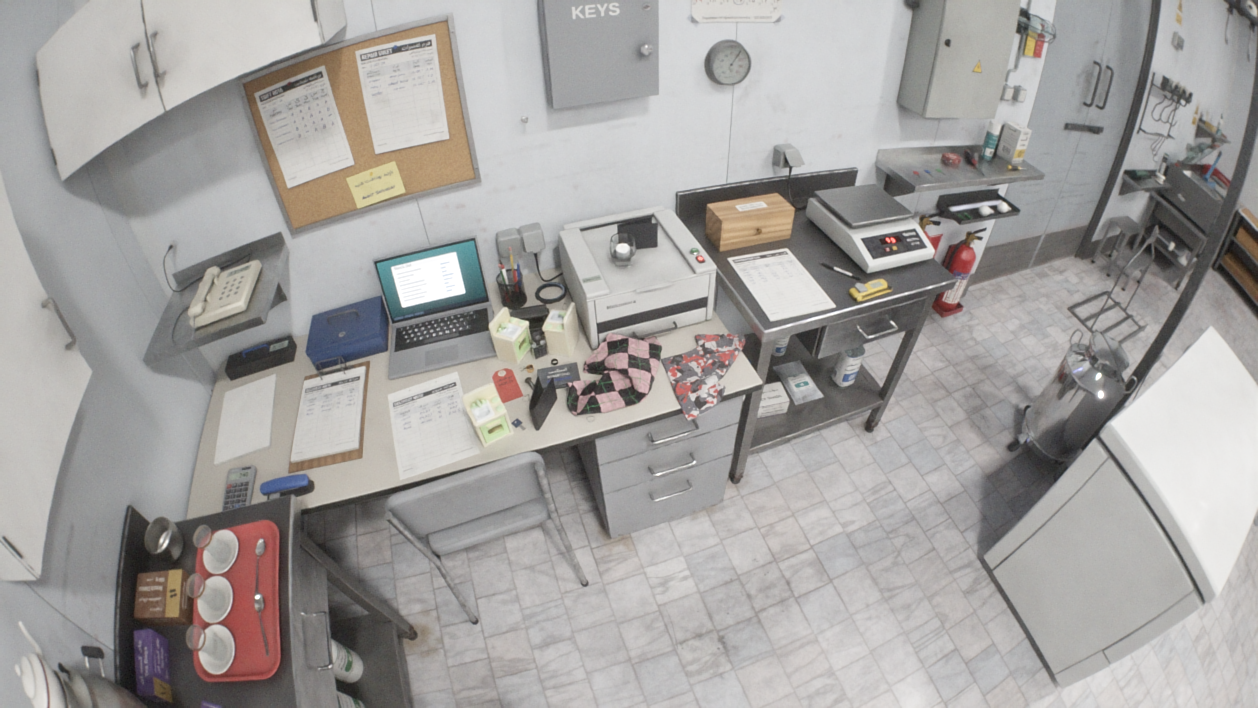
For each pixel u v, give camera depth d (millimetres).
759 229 1609
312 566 1012
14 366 345
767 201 1643
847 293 1489
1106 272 3104
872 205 1640
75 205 701
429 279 1508
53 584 431
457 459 1221
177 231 1125
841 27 1455
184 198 1079
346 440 1236
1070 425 1736
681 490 1703
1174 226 2947
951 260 2368
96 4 404
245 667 696
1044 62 1771
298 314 1496
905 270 1576
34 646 232
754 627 1616
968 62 1497
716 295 2115
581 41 1190
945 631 1535
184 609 726
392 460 1214
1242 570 1292
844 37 1485
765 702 1431
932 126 1863
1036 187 2473
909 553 1767
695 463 1612
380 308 1498
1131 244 3465
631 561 1800
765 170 1773
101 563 634
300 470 1176
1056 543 1306
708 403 1334
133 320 986
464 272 1531
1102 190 2781
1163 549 883
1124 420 1080
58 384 473
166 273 1170
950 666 1440
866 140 1816
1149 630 894
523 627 1621
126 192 943
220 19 642
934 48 1448
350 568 1731
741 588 1718
